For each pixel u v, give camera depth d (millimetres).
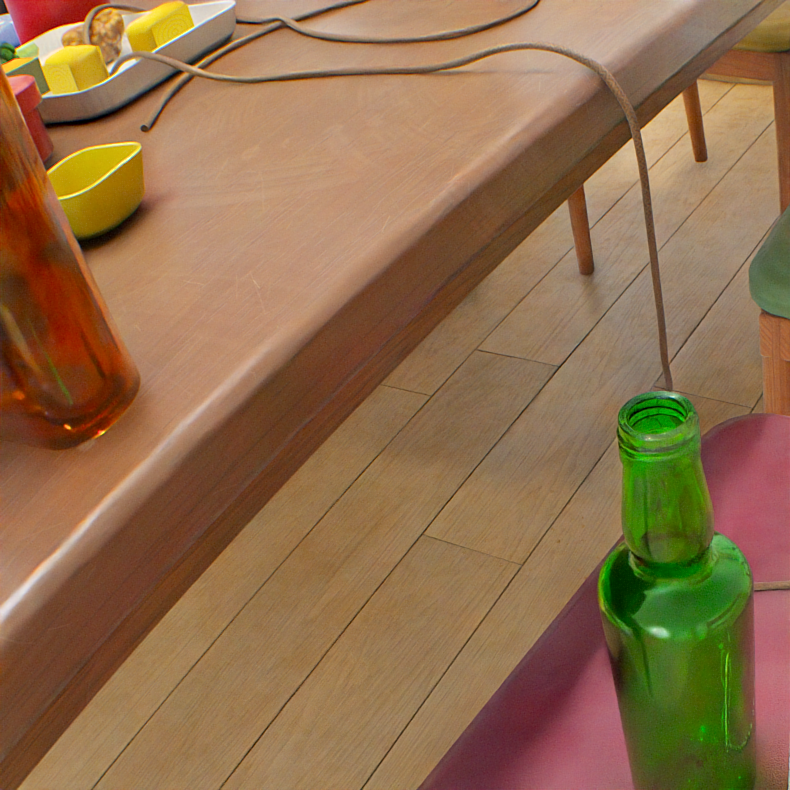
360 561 1335
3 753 262
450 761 549
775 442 671
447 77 461
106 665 384
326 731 1159
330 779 1114
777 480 641
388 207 372
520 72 451
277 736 1163
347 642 1245
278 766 1135
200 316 339
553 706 554
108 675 386
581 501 1353
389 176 391
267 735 1166
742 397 1452
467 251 391
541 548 1306
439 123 422
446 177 382
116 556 281
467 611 1252
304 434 453
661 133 2080
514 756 536
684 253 1734
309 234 367
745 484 645
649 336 1581
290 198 393
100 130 506
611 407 1475
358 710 1173
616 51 457
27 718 266
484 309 1697
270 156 428
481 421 1495
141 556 290
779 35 1224
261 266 356
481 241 397
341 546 1360
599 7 507
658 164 1980
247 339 323
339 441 1512
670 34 484
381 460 1468
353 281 342
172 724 1195
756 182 1881
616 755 524
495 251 544
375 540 1358
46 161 480
